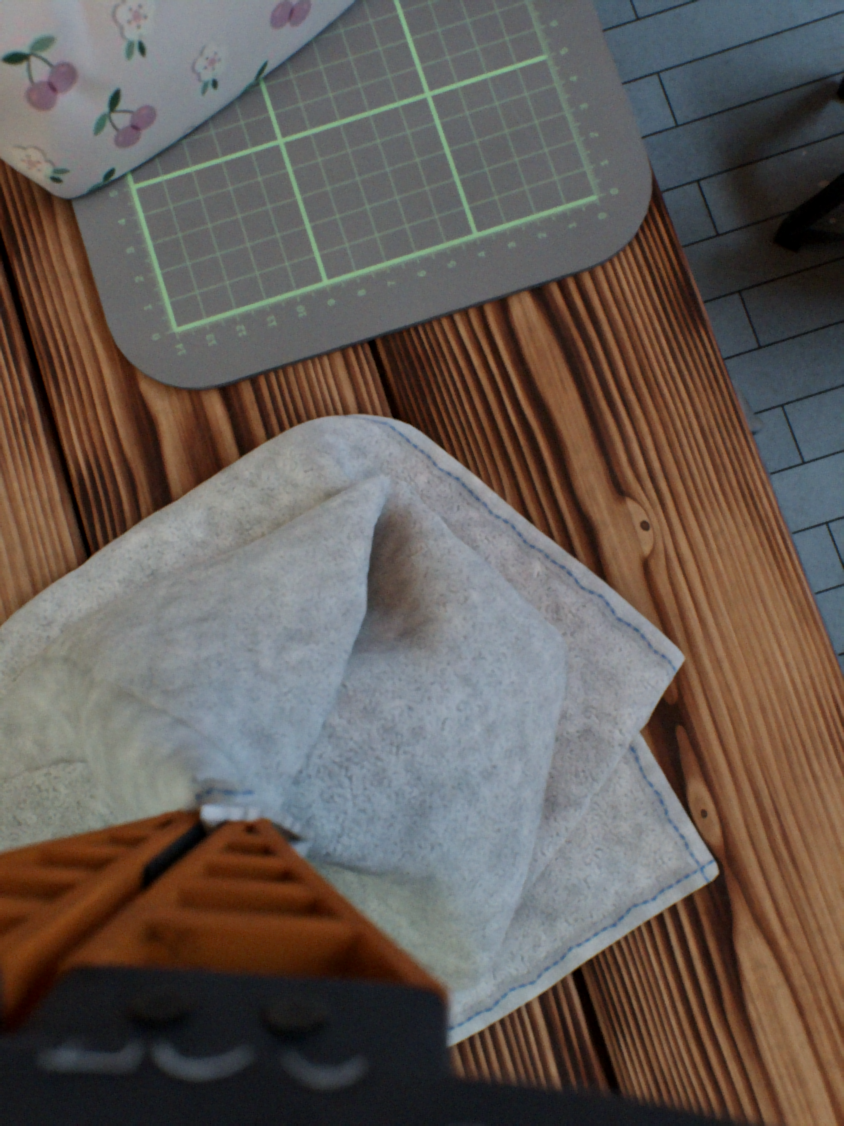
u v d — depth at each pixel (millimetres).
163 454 247
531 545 237
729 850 230
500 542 239
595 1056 227
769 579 238
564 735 227
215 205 251
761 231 1141
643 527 241
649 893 228
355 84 254
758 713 234
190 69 229
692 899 229
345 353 249
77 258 254
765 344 1125
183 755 134
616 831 229
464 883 191
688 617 237
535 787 202
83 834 106
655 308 247
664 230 250
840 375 1117
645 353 246
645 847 228
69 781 215
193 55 226
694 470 242
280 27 239
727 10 1177
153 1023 56
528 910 227
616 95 252
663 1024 226
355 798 173
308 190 251
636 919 227
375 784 174
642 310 247
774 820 231
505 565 237
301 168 252
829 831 230
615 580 239
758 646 236
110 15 204
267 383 248
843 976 226
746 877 230
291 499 227
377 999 61
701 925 229
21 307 260
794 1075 224
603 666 228
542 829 227
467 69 254
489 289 246
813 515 1098
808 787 232
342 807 172
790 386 1118
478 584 202
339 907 82
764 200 1146
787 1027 225
